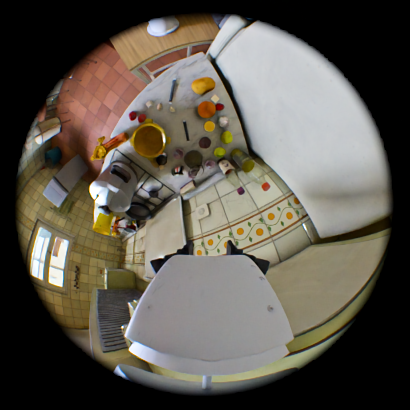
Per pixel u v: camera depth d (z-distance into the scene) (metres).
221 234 0.388
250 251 0.292
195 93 0.178
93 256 0.597
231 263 0.072
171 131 0.293
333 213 0.074
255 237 0.304
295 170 0.185
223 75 0.119
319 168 0.090
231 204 0.425
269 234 0.278
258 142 0.314
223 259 0.082
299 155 0.139
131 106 0.146
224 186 0.493
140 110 0.176
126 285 0.456
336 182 0.053
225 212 0.426
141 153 0.260
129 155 0.324
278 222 0.274
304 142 0.100
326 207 0.097
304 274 0.069
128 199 0.310
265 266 0.074
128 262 0.746
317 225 0.140
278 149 0.216
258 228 0.312
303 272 0.076
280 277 0.117
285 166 0.228
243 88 0.128
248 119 0.254
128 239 1.034
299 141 0.113
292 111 0.073
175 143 0.345
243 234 0.336
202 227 0.457
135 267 0.652
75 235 0.429
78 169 0.462
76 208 0.546
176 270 0.061
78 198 0.606
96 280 0.437
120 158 0.313
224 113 0.260
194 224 0.491
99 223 0.415
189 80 0.129
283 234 0.245
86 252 0.513
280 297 0.060
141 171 0.425
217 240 0.385
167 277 0.051
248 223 0.344
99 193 0.212
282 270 0.143
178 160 0.423
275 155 0.254
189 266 0.069
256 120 0.217
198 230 0.461
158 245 0.539
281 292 0.069
